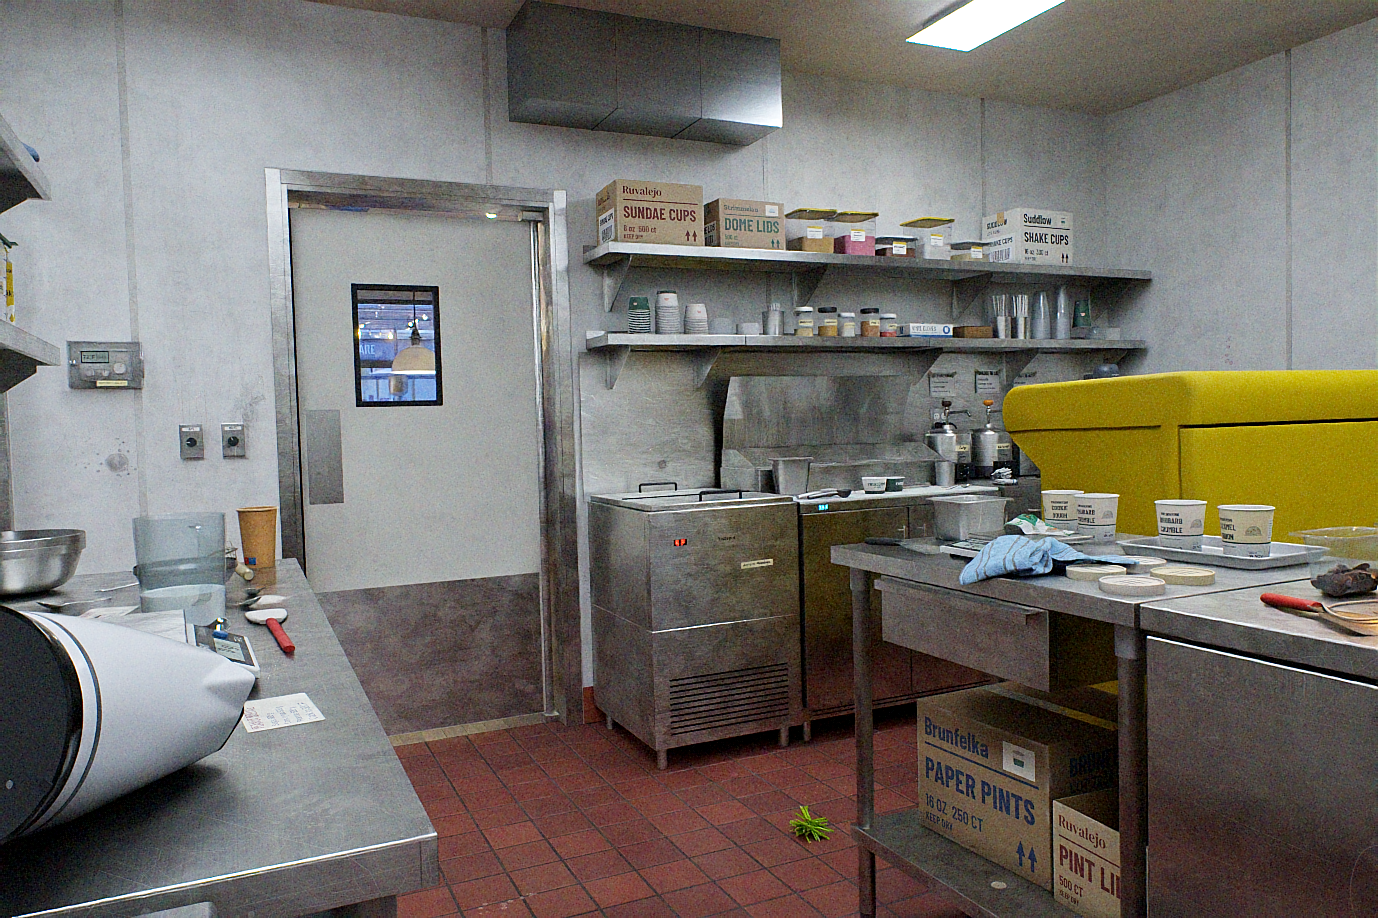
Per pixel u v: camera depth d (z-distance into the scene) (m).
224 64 3.408
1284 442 2.497
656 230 3.786
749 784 3.306
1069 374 5.080
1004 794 2.091
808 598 3.634
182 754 0.844
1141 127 4.958
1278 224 4.336
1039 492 4.092
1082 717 2.155
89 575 2.195
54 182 3.207
